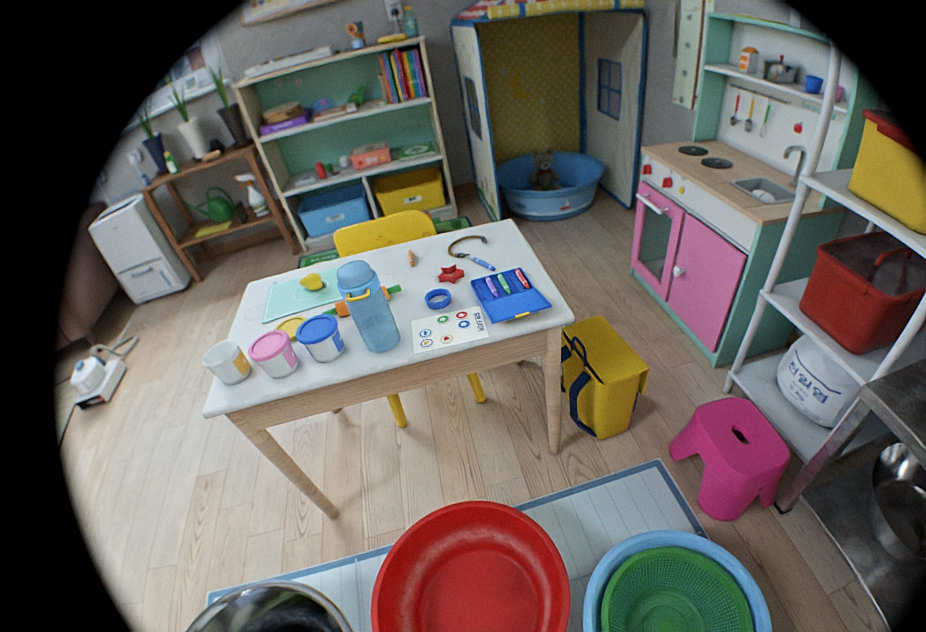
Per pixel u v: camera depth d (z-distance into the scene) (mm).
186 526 1059
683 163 1193
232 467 1194
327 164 2025
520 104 2179
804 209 940
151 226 1774
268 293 925
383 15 1726
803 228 964
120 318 1948
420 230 1123
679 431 1138
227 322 1764
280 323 823
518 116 2225
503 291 828
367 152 1953
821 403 941
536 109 2221
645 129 1784
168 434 1315
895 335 757
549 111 2245
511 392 1302
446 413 1267
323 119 1775
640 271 1571
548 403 964
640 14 1468
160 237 1841
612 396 995
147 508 1107
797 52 902
